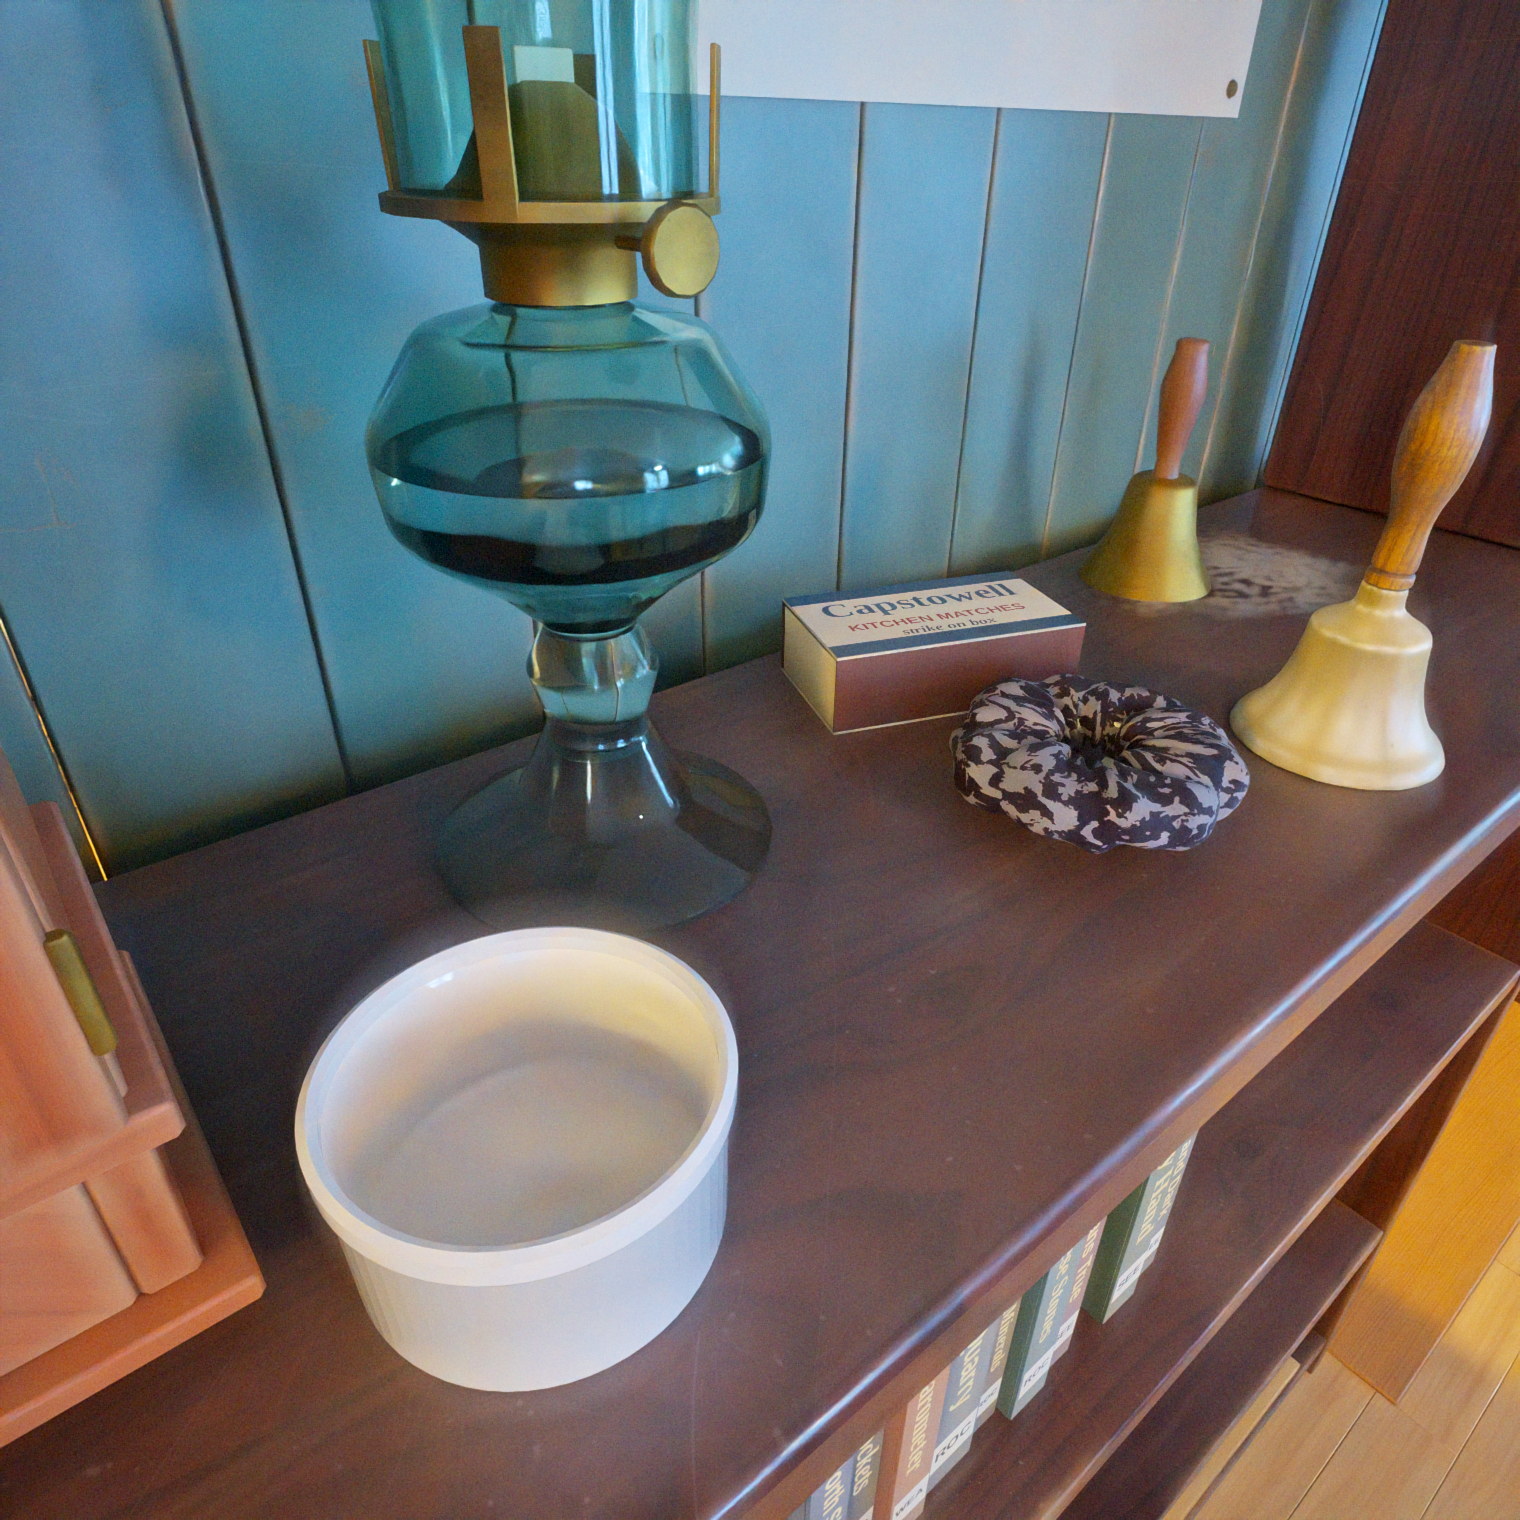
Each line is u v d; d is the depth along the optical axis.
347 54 0.323
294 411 0.355
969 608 0.461
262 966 0.310
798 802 0.390
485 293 0.269
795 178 0.443
